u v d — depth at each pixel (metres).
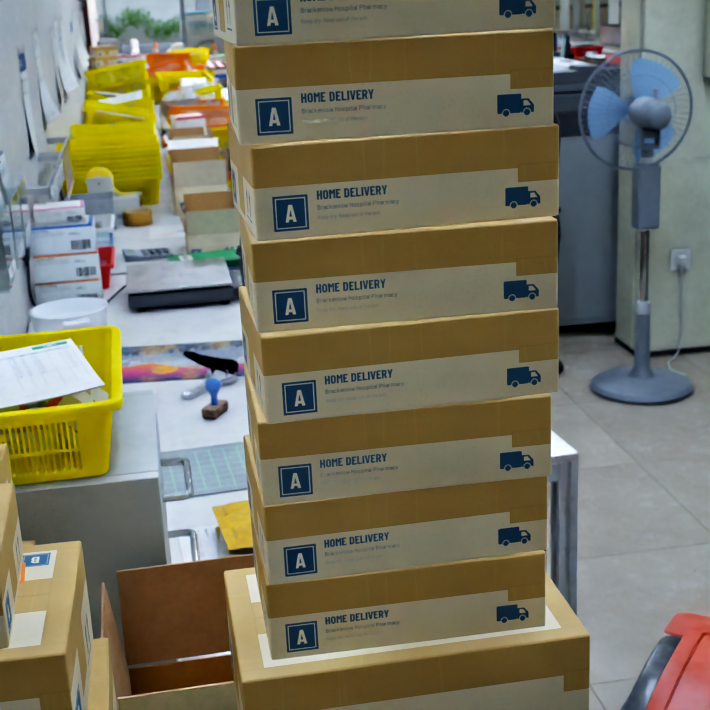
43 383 1.384
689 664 1.992
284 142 0.772
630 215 5.051
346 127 0.773
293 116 0.766
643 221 4.529
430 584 0.875
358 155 0.778
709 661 1.997
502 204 0.806
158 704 1.096
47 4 5.084
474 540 0.872
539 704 0.897
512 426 0.844
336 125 0.772
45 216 3.274
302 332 0.799
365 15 0.749
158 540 1.355
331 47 0.758
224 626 1.348
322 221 0.786
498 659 0.880
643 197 4.502
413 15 0.755
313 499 0.838
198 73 8.378
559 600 0.937
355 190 0.784
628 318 5.180
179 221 4.436
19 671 0.799
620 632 3.060
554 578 2.450
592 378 4.898
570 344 5.338
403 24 0.755
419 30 0.758
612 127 4.573
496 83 0.778
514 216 0.810
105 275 3.504
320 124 0.770
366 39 0.760
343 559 0.857
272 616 0.863
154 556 1.360
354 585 0.866
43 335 1.569
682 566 3.372
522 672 0.887
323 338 0.801
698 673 1.967
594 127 5.168
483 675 0.882
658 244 4.991
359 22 0.749
